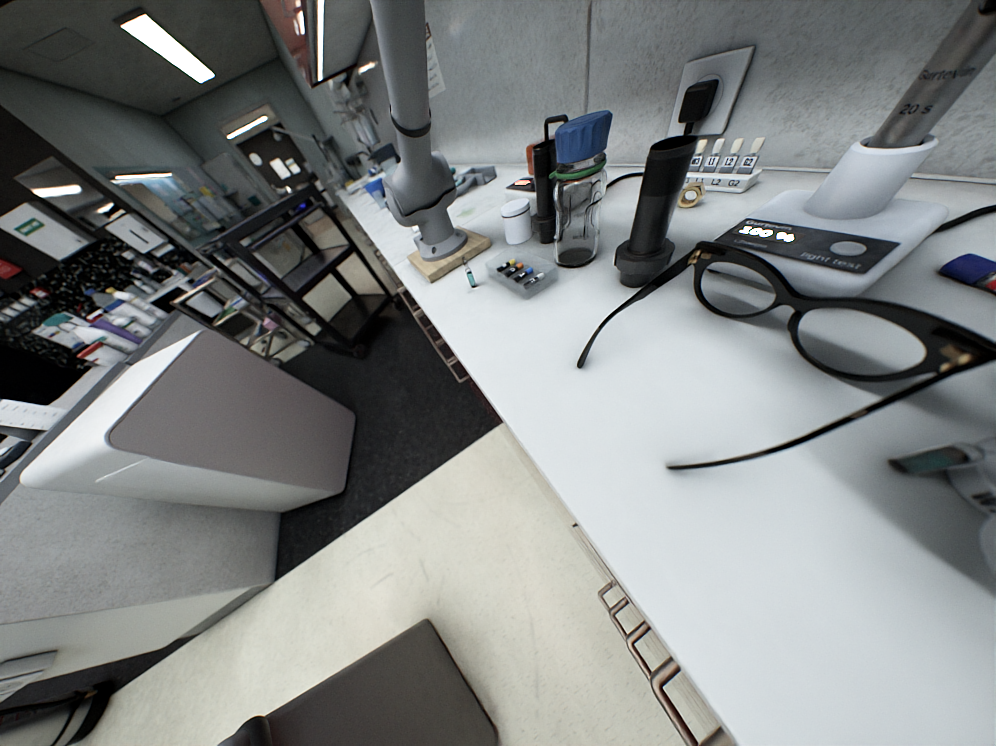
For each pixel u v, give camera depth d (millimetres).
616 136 441
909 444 121
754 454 119
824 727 85
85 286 2463
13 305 2284
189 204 3098
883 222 169
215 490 856
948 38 119
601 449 171
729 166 296
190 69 3122
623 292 256
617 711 584
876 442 126
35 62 1954
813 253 172
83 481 642
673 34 307
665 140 175
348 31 915
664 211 191
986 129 182
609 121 202
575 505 156
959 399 124
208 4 2378
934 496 108
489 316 306
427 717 529
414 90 219
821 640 97
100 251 2373
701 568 121
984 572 92
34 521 626
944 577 95
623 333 224
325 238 5555
